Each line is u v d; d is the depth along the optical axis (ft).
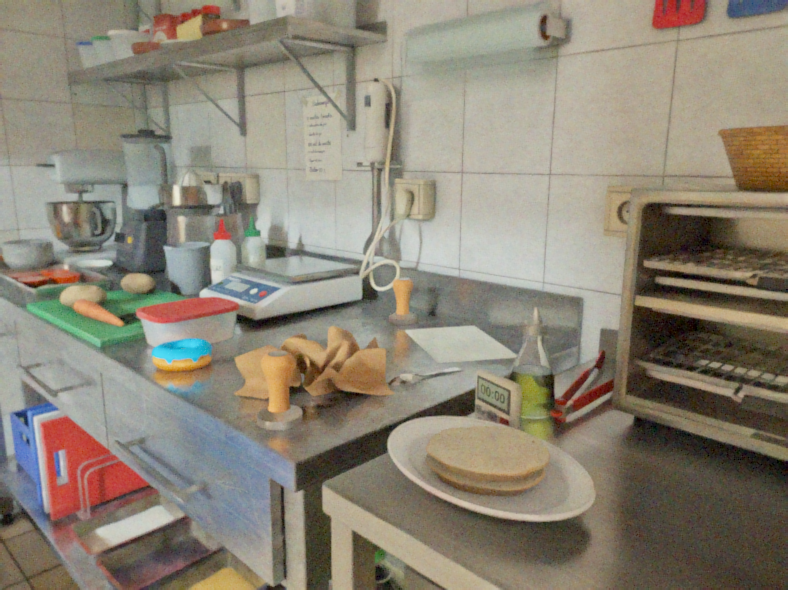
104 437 3.779
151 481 3.343
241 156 6.062
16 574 5.926
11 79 6.357
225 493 2.744
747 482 2.144
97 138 7.016
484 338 3.841
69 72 6.524
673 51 3.129
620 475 2.181
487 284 4.109
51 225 6.261
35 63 6.484
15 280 5.233
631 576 1.655
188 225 5.498
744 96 2.938
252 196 5.867
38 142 6.610
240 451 2.536
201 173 6.372
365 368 2.980
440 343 3.731
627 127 3.345
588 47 3.433
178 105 6.793
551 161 3.696
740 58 2.928
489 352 3.560
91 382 3.800
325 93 4.624
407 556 1.859
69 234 6.229
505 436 2.163
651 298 2.413
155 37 6.298
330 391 2.928
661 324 2.689
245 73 5.802
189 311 3.641
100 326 3.907
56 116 6.692
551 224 3.755
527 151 3.798
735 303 2.318
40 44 6.490
